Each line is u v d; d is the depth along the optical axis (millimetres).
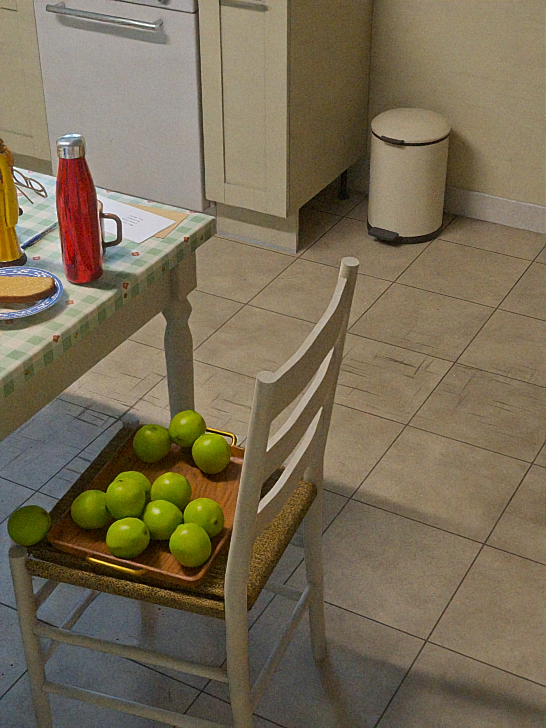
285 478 1870
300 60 3478
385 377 3218
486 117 3826
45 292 2027
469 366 3262
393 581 2565
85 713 2271
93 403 3123
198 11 3489
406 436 2997
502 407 3100
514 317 3476
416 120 3715
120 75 3707
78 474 2875
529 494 2806
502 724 2245
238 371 3246
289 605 2506
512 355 3307
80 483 2127
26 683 2333
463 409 3093
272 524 2031
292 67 3445
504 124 3807
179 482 2013
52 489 2829
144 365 3272
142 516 1968
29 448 2962
